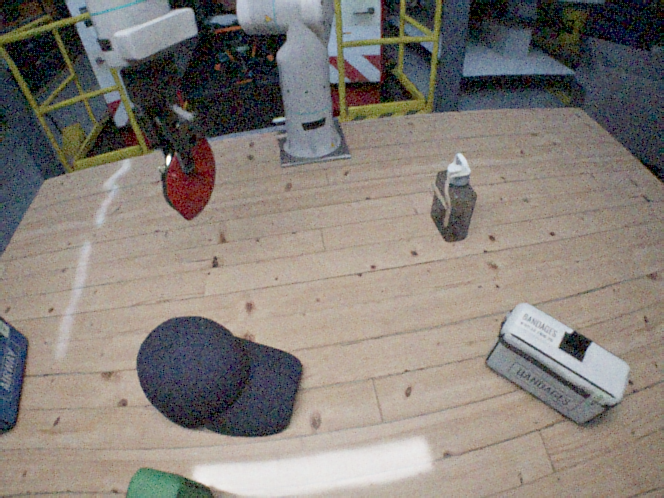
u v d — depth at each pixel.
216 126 2.623
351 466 0.465
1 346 0.521
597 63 1.518
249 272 0.710
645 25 2.562
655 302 0.585
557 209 0.776
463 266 0.686
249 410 0.490
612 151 0.934
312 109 0.857
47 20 2.048
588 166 0.884
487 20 2.807
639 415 0.453
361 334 0.605
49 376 0.566
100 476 0.452
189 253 0.754
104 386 0.556
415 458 0.465
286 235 0.771
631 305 0.588
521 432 0.471
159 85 0.417
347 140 1.005
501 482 0.427
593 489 0.397
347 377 0.556
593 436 0.446
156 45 0.360
